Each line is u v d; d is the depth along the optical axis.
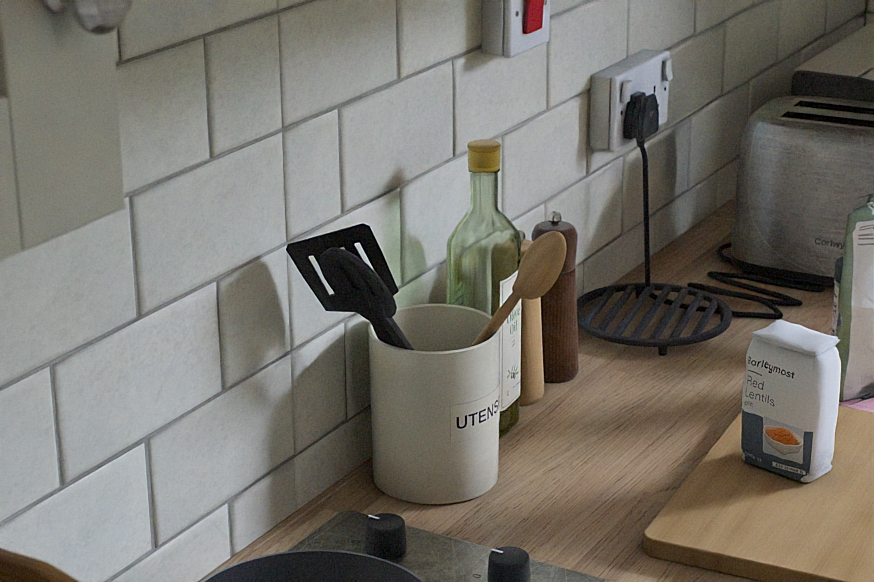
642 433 1.819
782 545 1.568
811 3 2.667
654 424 1.838
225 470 1.563
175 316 1.464
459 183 1.835
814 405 1.642
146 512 1.478
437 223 1.810
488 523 1.646
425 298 1.816
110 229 1.375
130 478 1.452
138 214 1.402
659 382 1.935
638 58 2.126
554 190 2.028
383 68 1.674
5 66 0.774
